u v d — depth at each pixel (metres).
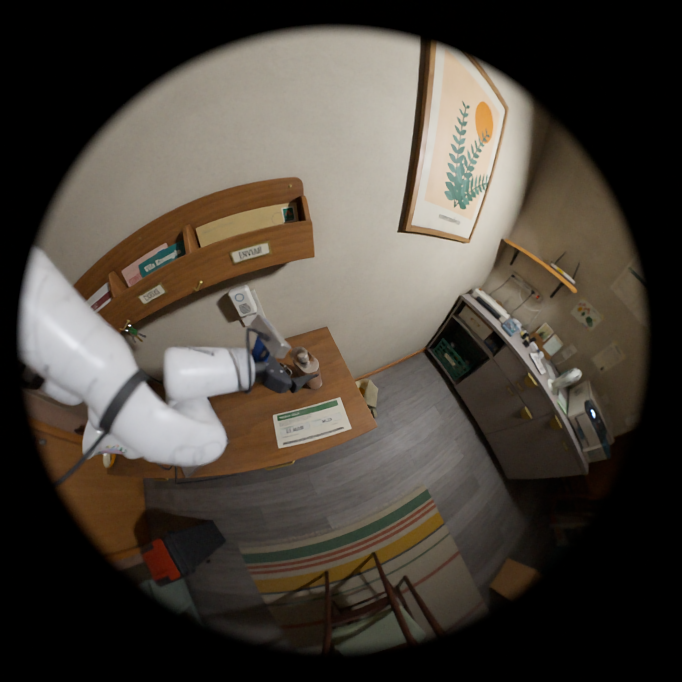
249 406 0.400
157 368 0.370
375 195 0.288
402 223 0.376
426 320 0.971
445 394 1.187
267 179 0.191
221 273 0.244
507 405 0.637
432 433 0.978
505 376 0.656
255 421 0.373
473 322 0.906
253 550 0.375
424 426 1.024
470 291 0.948
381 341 0.919
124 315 0.156
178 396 0.119
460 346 1.280
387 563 0.345
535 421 0.413
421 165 0.215
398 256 0.476
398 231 0.396
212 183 0.148
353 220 0.332
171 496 0.459
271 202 0.227
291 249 0.275
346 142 0.166
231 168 0.143
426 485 0.719
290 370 0.480
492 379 0.761
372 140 0.167
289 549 0.429
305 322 0.556
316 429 0.371
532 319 0.616
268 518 0.573
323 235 0.341
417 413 1.099
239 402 0.404
